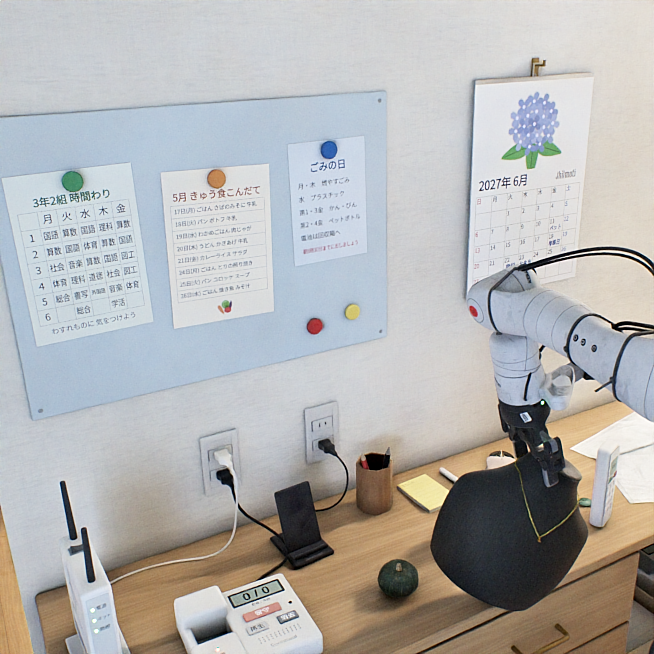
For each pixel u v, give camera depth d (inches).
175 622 49.87
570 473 46.48
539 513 46.39
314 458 61.02
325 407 59.95
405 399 64.15
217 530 58.91
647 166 69.67
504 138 60.04
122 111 45.56
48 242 45.81
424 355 63.65
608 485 56.48
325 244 55.27
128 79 45.40
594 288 71.35
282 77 50.03
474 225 61.32
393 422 64.30
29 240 45.24
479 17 55.96
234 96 48.86
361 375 61.05
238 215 51.25
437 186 58.88
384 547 56.57
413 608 50.40
